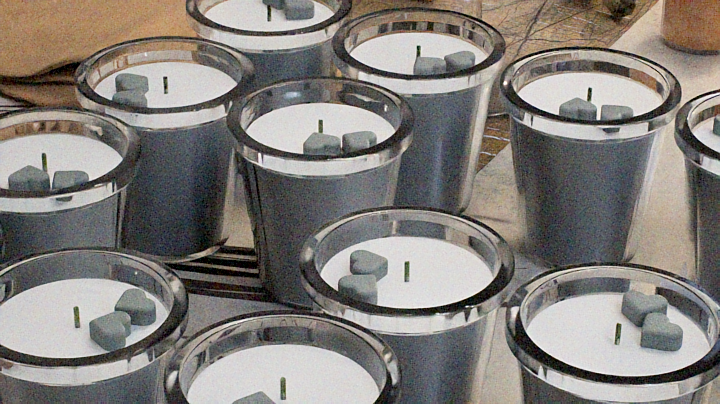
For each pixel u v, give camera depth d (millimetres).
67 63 1081
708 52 1172
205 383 710
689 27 1159
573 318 752
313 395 704
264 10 1015
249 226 978
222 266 942
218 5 1020
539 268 944
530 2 1235
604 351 732
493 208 997
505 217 988
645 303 748
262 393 691
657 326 733
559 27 1201
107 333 726
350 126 897
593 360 726
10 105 1097
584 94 931
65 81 1092
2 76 1111
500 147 1055
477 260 791
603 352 731
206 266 942
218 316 902
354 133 874
